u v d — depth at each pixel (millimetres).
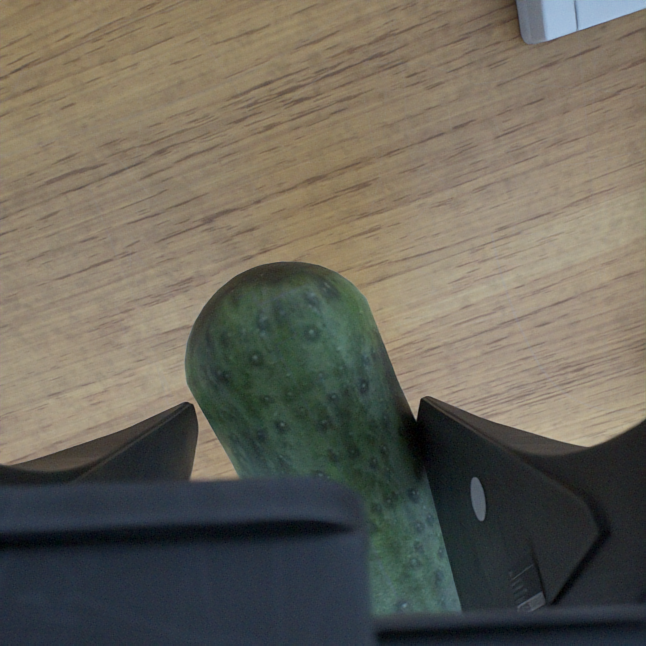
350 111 217
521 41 209
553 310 249
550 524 82
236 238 235
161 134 219
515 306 248
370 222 233
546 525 83
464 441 119
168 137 219
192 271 239
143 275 240
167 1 202
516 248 238
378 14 205
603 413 270
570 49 211
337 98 215
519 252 239
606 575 70
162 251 236
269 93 214
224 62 210
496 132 221
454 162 225
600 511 70
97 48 208
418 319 250
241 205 229
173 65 210
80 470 86
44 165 222
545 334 254
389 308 247
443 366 259
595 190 230
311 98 215
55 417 265
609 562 69
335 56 210
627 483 64
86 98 214
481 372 260
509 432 109
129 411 264
